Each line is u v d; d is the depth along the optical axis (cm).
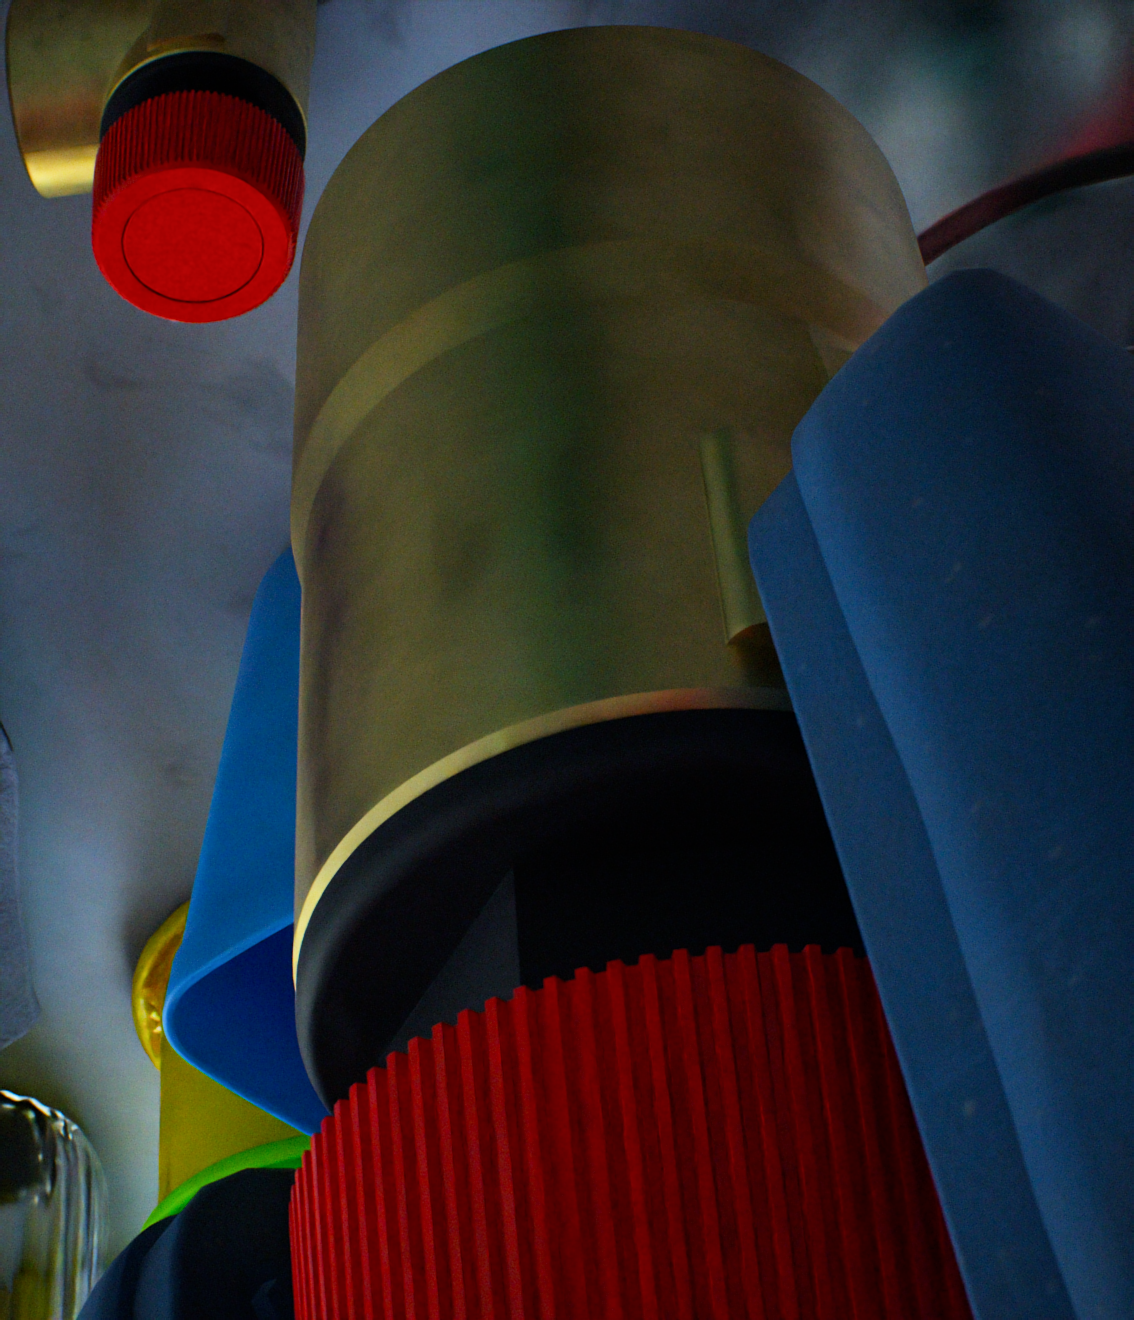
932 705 6.6
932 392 7.3
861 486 7.4
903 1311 6.9
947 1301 6.9
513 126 10.9
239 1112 49.8
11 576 47.0
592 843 8.5
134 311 42.8
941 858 6.2
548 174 10.6
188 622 48.1
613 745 8.3
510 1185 7.3
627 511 9.1
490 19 39.1
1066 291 28.9
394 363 10.3
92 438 44.7
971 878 6.1
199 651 48.7
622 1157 7.3
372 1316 7.4
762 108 11.1
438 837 8.4
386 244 10.9
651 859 8.5
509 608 8.9
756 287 10.1
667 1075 7.4
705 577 8.8
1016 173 29.6
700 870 8.5
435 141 11.1
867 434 7.5
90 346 43.2
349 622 9.6
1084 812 5.8
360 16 38.9
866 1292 6.9
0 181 40.7
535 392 9.7
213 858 41.6
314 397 10.8
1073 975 5.5
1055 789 6.0
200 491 45.8
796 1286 6.9
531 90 11.1
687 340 9.8
